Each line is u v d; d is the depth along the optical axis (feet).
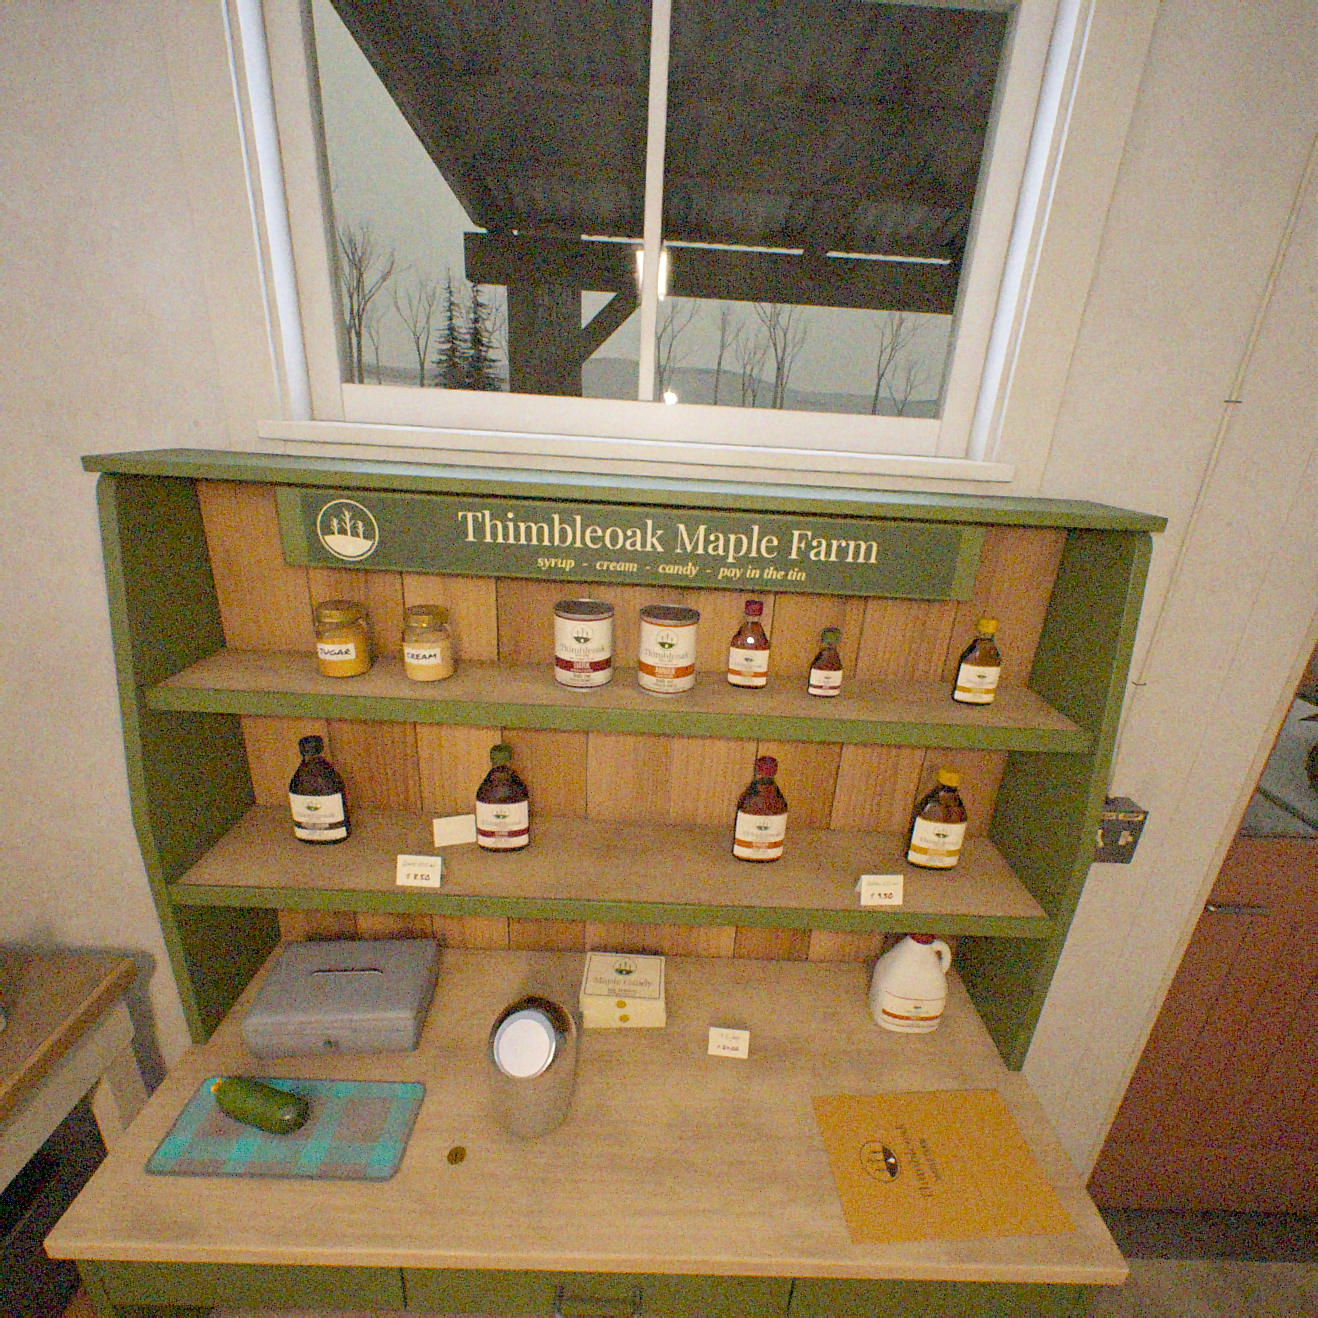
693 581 2.776
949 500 2.839
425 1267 2.662
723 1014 3.743
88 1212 2.687
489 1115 3.142
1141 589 2.798
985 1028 3.755
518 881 3.247
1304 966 4.776
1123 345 2.980
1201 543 3.300
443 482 2.611
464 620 3.355
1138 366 3.011
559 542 2.714
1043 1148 3.145
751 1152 3.052
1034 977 3.321
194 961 3.274
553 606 3.079
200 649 3.204
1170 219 2.809
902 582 2.785
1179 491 3.209
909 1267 2.684
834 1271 2.689
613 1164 2.970
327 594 3.301
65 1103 3.567
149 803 2.923
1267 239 2.838
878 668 3.466
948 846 3.441
